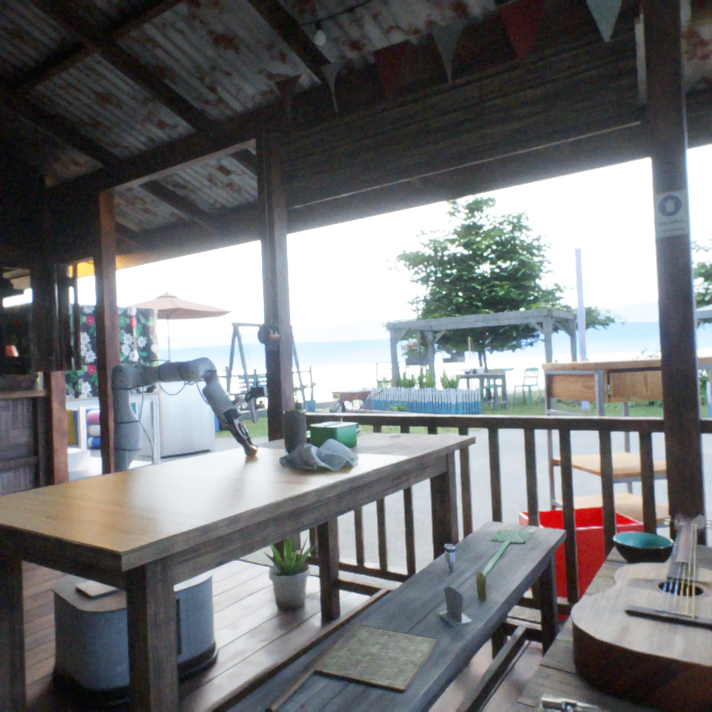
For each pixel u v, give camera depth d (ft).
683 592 4.431
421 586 4.900
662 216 6.023
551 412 9.939
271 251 9.064
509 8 6.769
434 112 7.587
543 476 16.122
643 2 6.117
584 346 34.856
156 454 16.729
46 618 8.091
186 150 10.203
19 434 12.473
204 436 23.780
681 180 5.942
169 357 33.209
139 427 6.658
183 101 9.724
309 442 7.018
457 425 7.426
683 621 3.531
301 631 7.335
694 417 5.906
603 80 6.437
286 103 8.705
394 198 11.427
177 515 3.709
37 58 9.511
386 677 3.486
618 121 6.437
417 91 7.703
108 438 11.530
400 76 7.801
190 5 8.086
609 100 6.405
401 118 7.860
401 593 4.771
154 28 8.637
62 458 12.820
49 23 8.725
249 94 9.727
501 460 18.935
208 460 5.938
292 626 7.490
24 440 12.553
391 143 7.953
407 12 7.828
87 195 11.902
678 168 5.956
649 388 8.683
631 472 8.623
